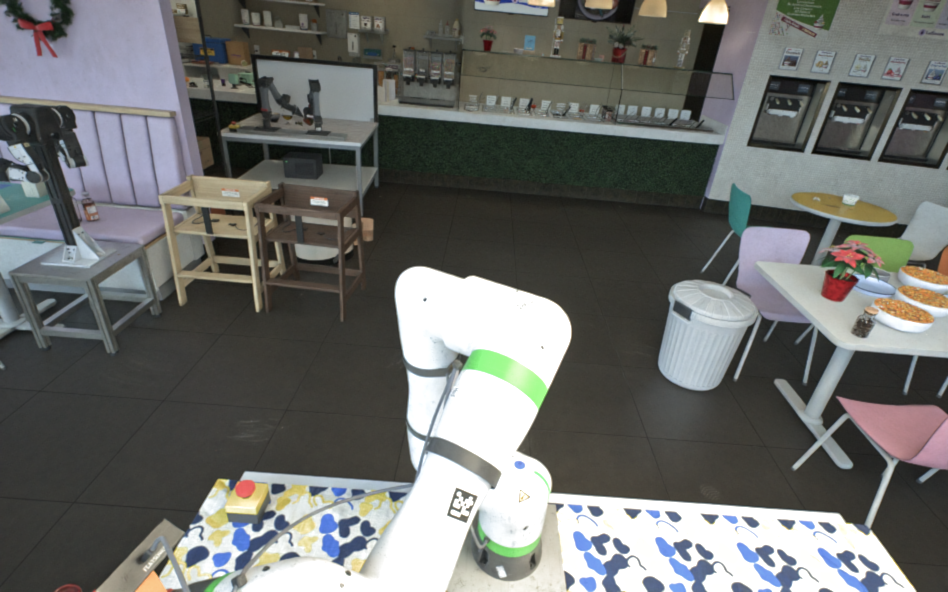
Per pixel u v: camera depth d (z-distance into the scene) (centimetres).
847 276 235.3
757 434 260.7
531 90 710.2
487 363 68.7
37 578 169.0
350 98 529.5
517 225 502.4
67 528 185.3
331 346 297.9
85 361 268.1
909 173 534.3
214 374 267.4
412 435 99.1
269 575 48.9
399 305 80.9
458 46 752.6
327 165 552.5
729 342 268.6
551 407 266.1
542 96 713.7
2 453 212.1
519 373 67.8
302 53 705.4
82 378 256.4
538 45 682.5
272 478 123.0
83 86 317.7
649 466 235.2
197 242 360.6
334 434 236.8
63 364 264.6
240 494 109.0
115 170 331.5
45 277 250.8
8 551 176.1
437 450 64.5
